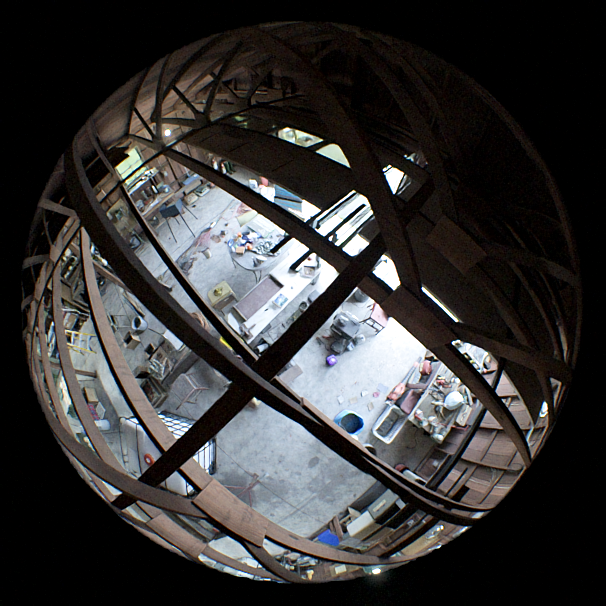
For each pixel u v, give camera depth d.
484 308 1.114
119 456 2.353
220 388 3.172
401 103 0.566
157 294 0.268
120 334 3.408
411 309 0.777
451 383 2.535
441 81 0.819
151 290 0.261
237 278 3.897
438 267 1.214
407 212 1.005
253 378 0.400
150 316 3.582
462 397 2.408
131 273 0.238
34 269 0.882
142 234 4.364
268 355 0.731
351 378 3.279
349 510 2.230
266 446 2.844
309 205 4.609
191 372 3.242
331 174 1.282
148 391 2.884
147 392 2.891
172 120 1.921
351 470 2.682
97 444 0.533
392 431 2.924
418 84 0.627
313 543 0.499
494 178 1.413
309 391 3.200
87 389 2.590
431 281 1.175
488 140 1.079
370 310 3.693
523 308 1.120
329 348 3.459
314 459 2.773
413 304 0.745
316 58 1.101
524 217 0.751
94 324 0.760
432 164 0.735
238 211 4.535
